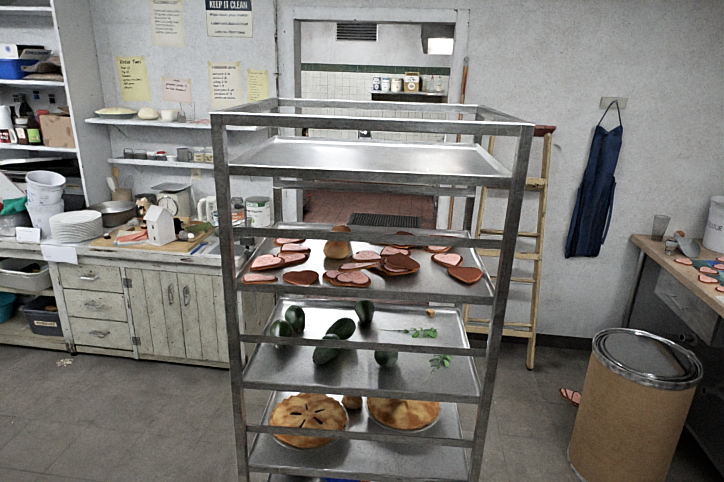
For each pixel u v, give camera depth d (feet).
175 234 9.342
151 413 8.325
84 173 9.745
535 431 8.198
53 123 9.503
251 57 9.454
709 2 8.112
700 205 9.265
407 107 4.529
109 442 7.664
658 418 6.324
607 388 6.616
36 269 9.950
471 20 8.698
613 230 9.659
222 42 9.430
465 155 4.235
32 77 9.235
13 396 8.631
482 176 3.171
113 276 9.014
